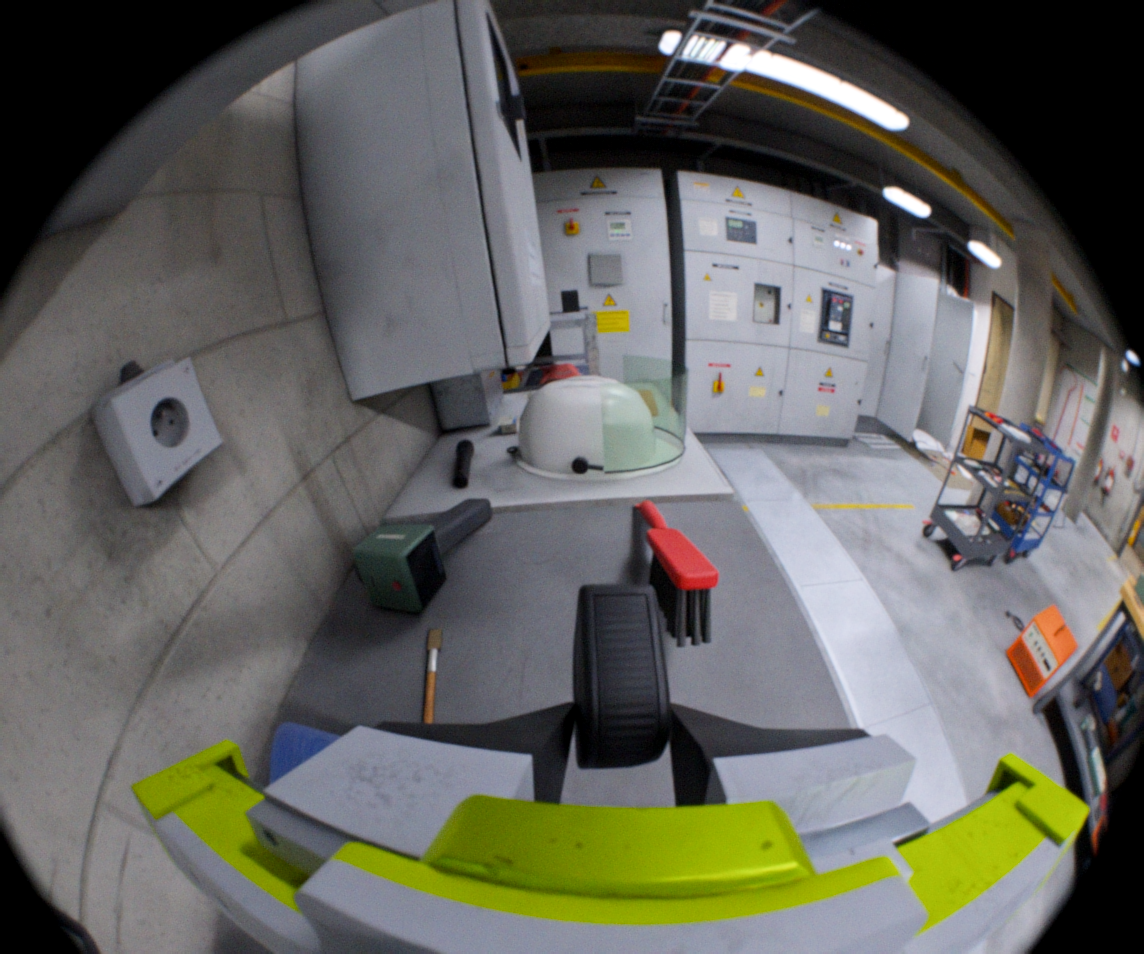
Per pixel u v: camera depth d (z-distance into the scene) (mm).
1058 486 725
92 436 110
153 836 112
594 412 546
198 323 192
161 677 179
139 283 104
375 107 176
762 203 1344
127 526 156
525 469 644
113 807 86
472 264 363
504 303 401
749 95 759
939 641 1043
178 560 212
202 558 241
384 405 591
